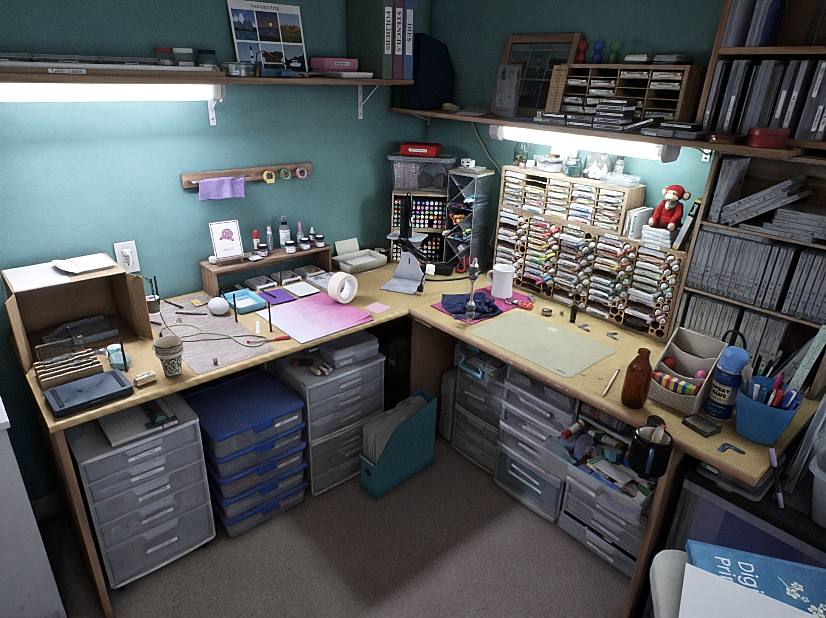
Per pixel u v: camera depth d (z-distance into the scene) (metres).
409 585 1.859
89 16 1.684
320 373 2.080
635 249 1.878
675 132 1.594
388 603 1.795
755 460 1.327
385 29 2.092
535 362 1.738
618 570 1.940
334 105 2.328
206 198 2.035
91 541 1.585
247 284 2.271
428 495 2.250
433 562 1.947
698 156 1.787
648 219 1.919
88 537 1.575
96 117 1.781
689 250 1.736
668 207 1.782
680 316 1.814
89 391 1.481
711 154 1.757
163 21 1.816
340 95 2.332
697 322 1.774
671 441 1.349
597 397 1.563
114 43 1.748
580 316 2.076
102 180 1.851
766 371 1.452
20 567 1.549
